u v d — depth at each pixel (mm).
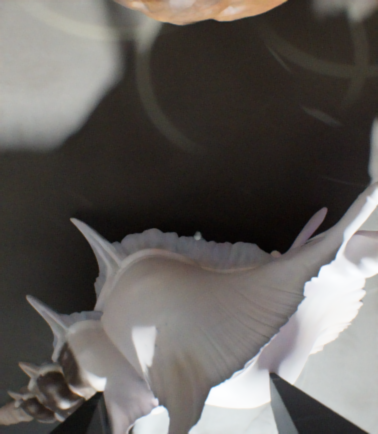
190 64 255
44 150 267
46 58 251
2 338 305
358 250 258
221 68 256
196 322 249
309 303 263
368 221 288
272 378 253
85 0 242
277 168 275
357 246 259
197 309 251
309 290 262
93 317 273
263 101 263
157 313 252
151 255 270
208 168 274
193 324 249
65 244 285
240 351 246
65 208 278
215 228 286
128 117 263
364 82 261
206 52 253
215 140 269
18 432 330
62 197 276
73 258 289
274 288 260
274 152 272
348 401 332
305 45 254
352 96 264
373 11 249
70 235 284
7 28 245
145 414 260
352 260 258
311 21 250
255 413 332
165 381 248
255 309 255
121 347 263
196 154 271
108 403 262
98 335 268
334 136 271
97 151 268
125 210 280
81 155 268
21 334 304
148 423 332
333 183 280
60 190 274
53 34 247
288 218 286
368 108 266
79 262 290
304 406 234
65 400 269
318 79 260
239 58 255
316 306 265
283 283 259
